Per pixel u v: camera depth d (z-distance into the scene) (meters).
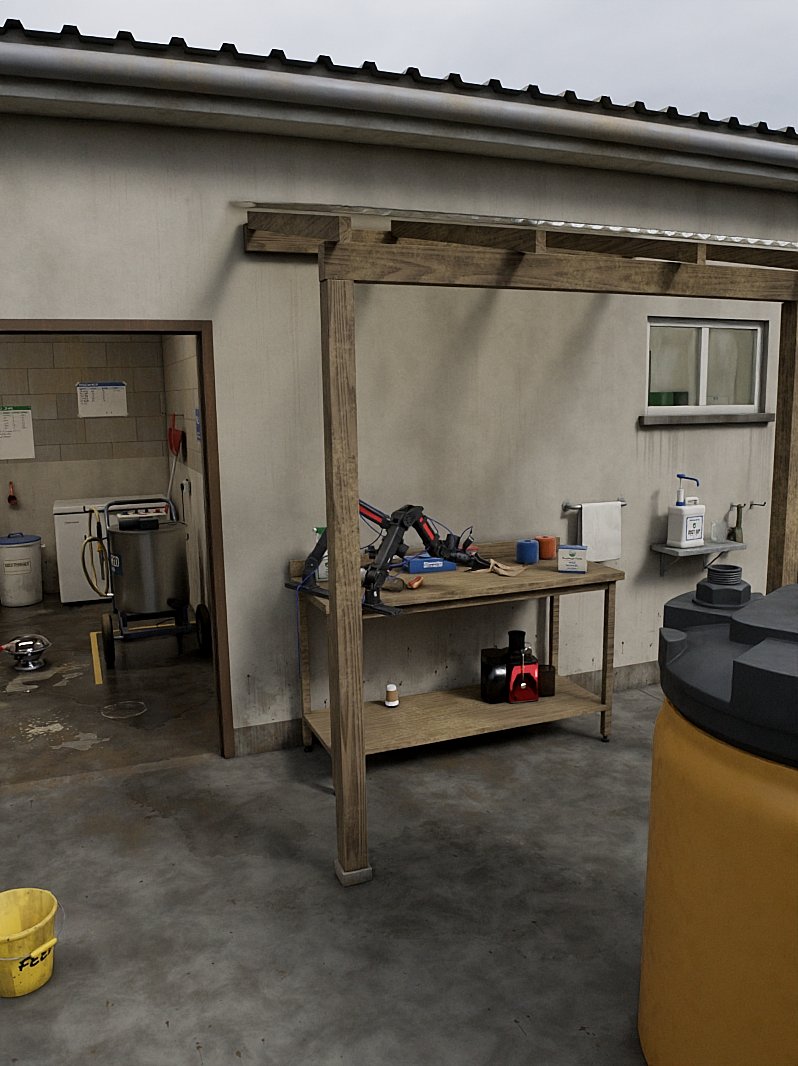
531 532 4.495
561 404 4.444
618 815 3.439
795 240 4.880
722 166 4.342
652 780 2.114
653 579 4.857
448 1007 2.358
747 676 1.693
